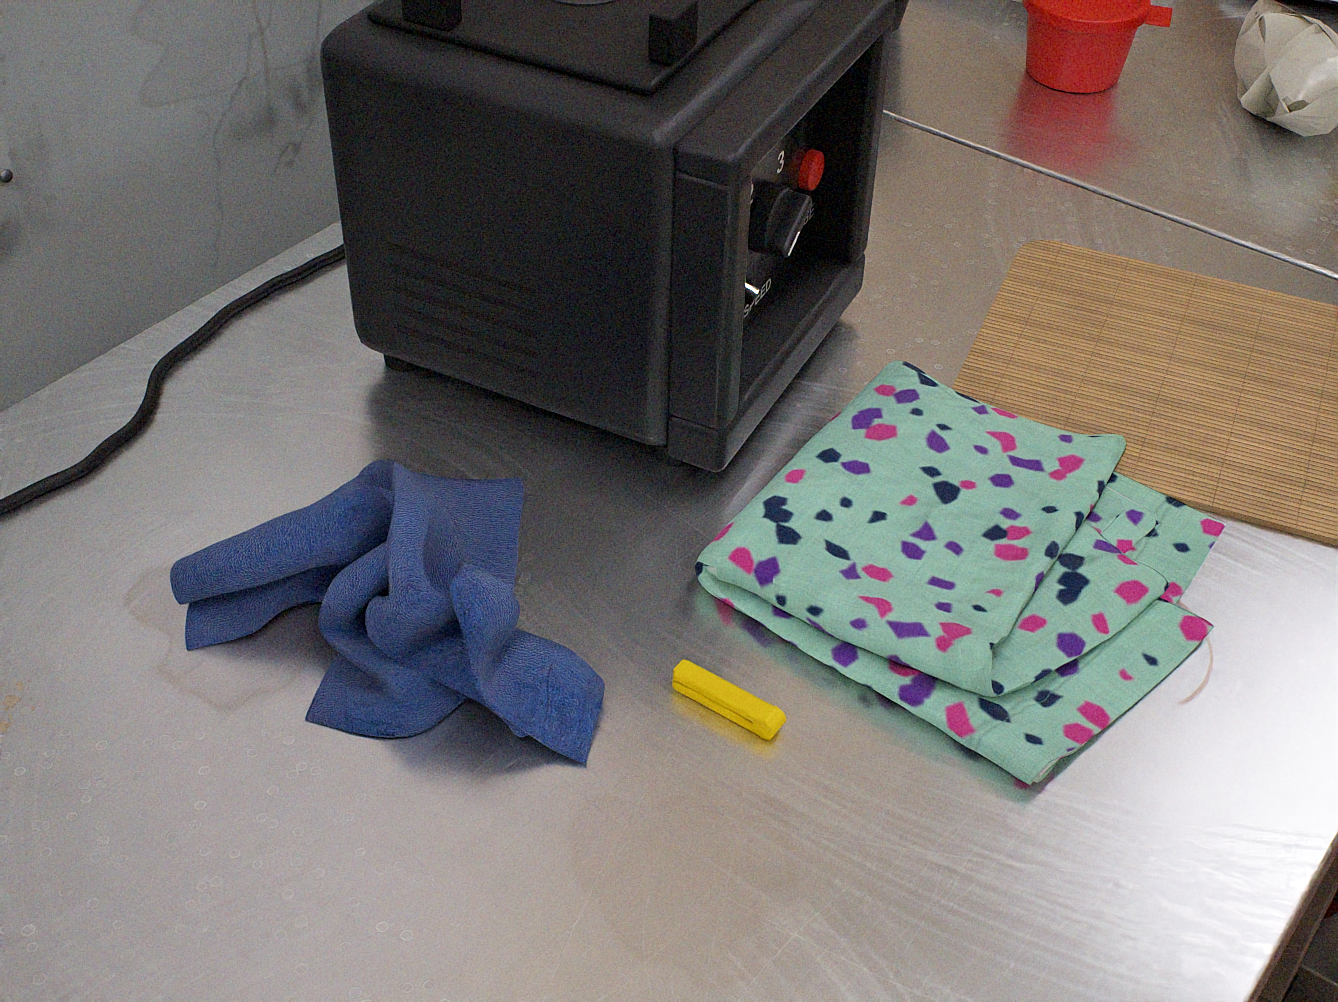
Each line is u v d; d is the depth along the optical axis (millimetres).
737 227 754
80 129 1014
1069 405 920
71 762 715
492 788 711
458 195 812
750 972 646
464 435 891
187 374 925
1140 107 1193
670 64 764
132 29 1014
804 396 925
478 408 909
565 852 686
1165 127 1172
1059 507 828
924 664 736
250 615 778
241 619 778
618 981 641
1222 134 1166
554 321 833
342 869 677
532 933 657
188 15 1044
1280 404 926
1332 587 819
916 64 1235
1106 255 1037
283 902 664
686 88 762
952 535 815
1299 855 695
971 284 1014
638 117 744
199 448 876
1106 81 1203
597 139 752
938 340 969
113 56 1011
